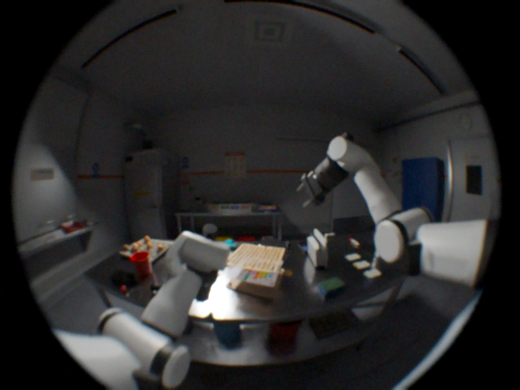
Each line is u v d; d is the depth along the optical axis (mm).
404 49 452
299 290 523
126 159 2087
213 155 2986
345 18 466
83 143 1081
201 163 2990
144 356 62
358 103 2279
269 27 855
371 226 3337
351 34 702
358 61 1127
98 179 1521
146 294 418
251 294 515
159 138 2873
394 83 1226
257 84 2106
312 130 3021
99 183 1549
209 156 2984
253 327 841
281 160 3060
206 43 1056
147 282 497
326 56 1231
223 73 1741
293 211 3180
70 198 914
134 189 2157
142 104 2088
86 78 605
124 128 1989
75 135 876
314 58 1325
